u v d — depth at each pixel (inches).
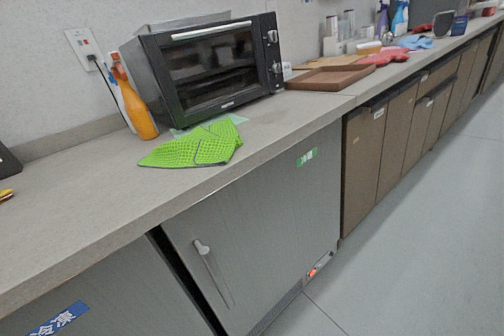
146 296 17.19
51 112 27.73
